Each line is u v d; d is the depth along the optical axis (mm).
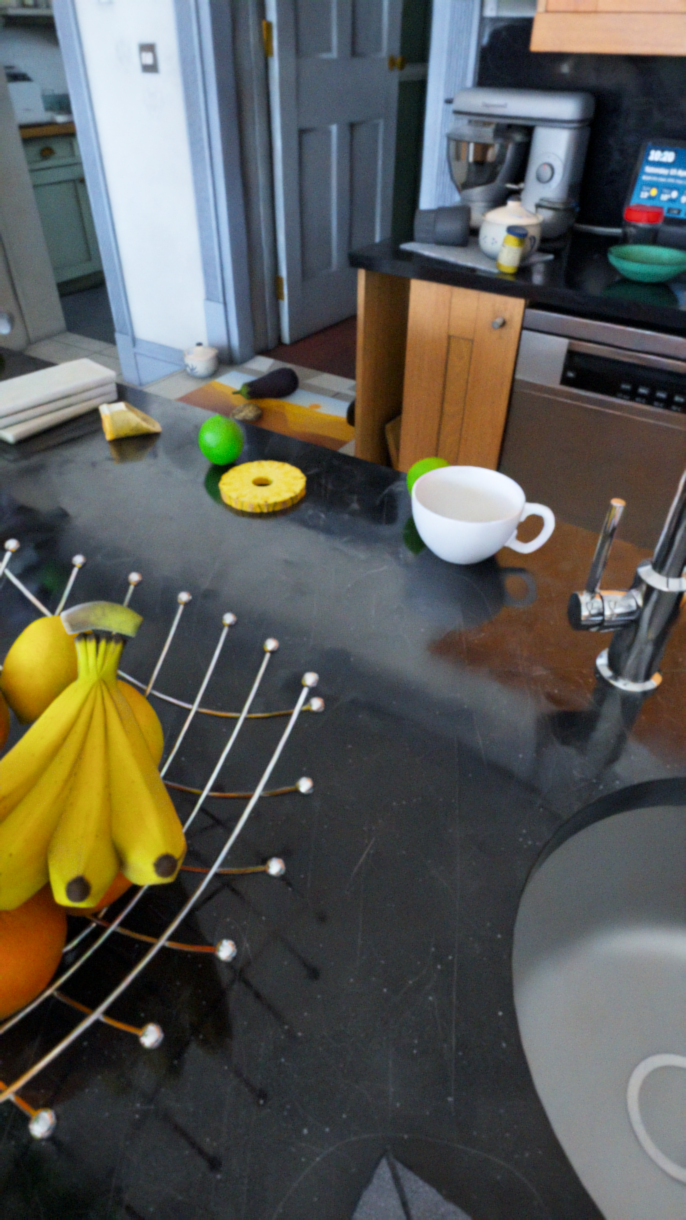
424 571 690
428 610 644
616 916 602
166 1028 373
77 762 367
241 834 464
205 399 2665
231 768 505
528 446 1720
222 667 584
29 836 314
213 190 2532
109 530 741
